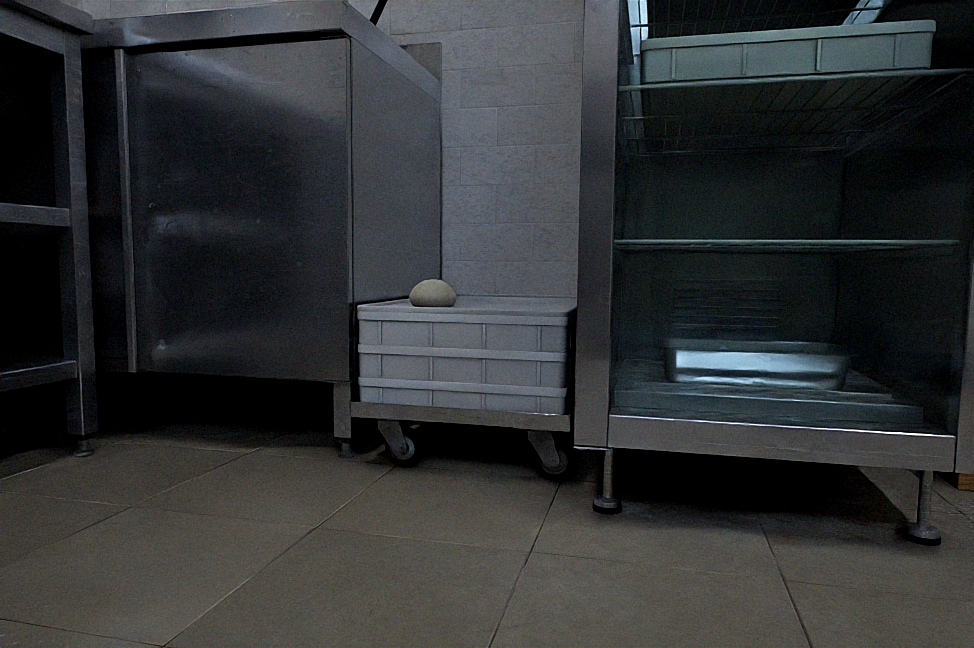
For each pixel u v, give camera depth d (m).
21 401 1.913
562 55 1.741
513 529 1.023
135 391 2.074
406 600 0.804
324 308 1.324
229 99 1.333
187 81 1.352
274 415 1.767
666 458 1.408
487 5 1.776
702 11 1.331
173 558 0.911
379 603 0.796
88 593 0.813
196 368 1.408
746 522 1.059
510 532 1.012
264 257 1.346
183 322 1.405
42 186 1.460
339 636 0.725
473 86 1.805
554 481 1.251
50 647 0.699
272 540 0.973
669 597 0.817
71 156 1.314
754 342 1.254
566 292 1.795
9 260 1.500
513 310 1.190
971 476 1.218
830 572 0.889
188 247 1.386
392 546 0.957
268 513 1.078
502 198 1.813
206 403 1.909
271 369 1.365
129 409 1.822
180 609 0.778
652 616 0.773
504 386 1.207
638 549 0.955
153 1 2.014
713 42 0.993
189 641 0.713
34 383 1.260
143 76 1.375
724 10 1.324
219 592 0.819
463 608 0.786
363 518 1.061
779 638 0.730
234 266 1.364
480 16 1.783
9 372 1.211
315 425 1.666
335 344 1.326
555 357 1.179
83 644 0.705
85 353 1.362
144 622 0.749
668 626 0.752
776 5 1.296
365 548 0.950
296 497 1.152
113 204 1.421
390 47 1.471
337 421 1.380
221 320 1.383
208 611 0.778
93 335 1.380
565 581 0.856
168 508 1.095
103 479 1.237
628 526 1.038
